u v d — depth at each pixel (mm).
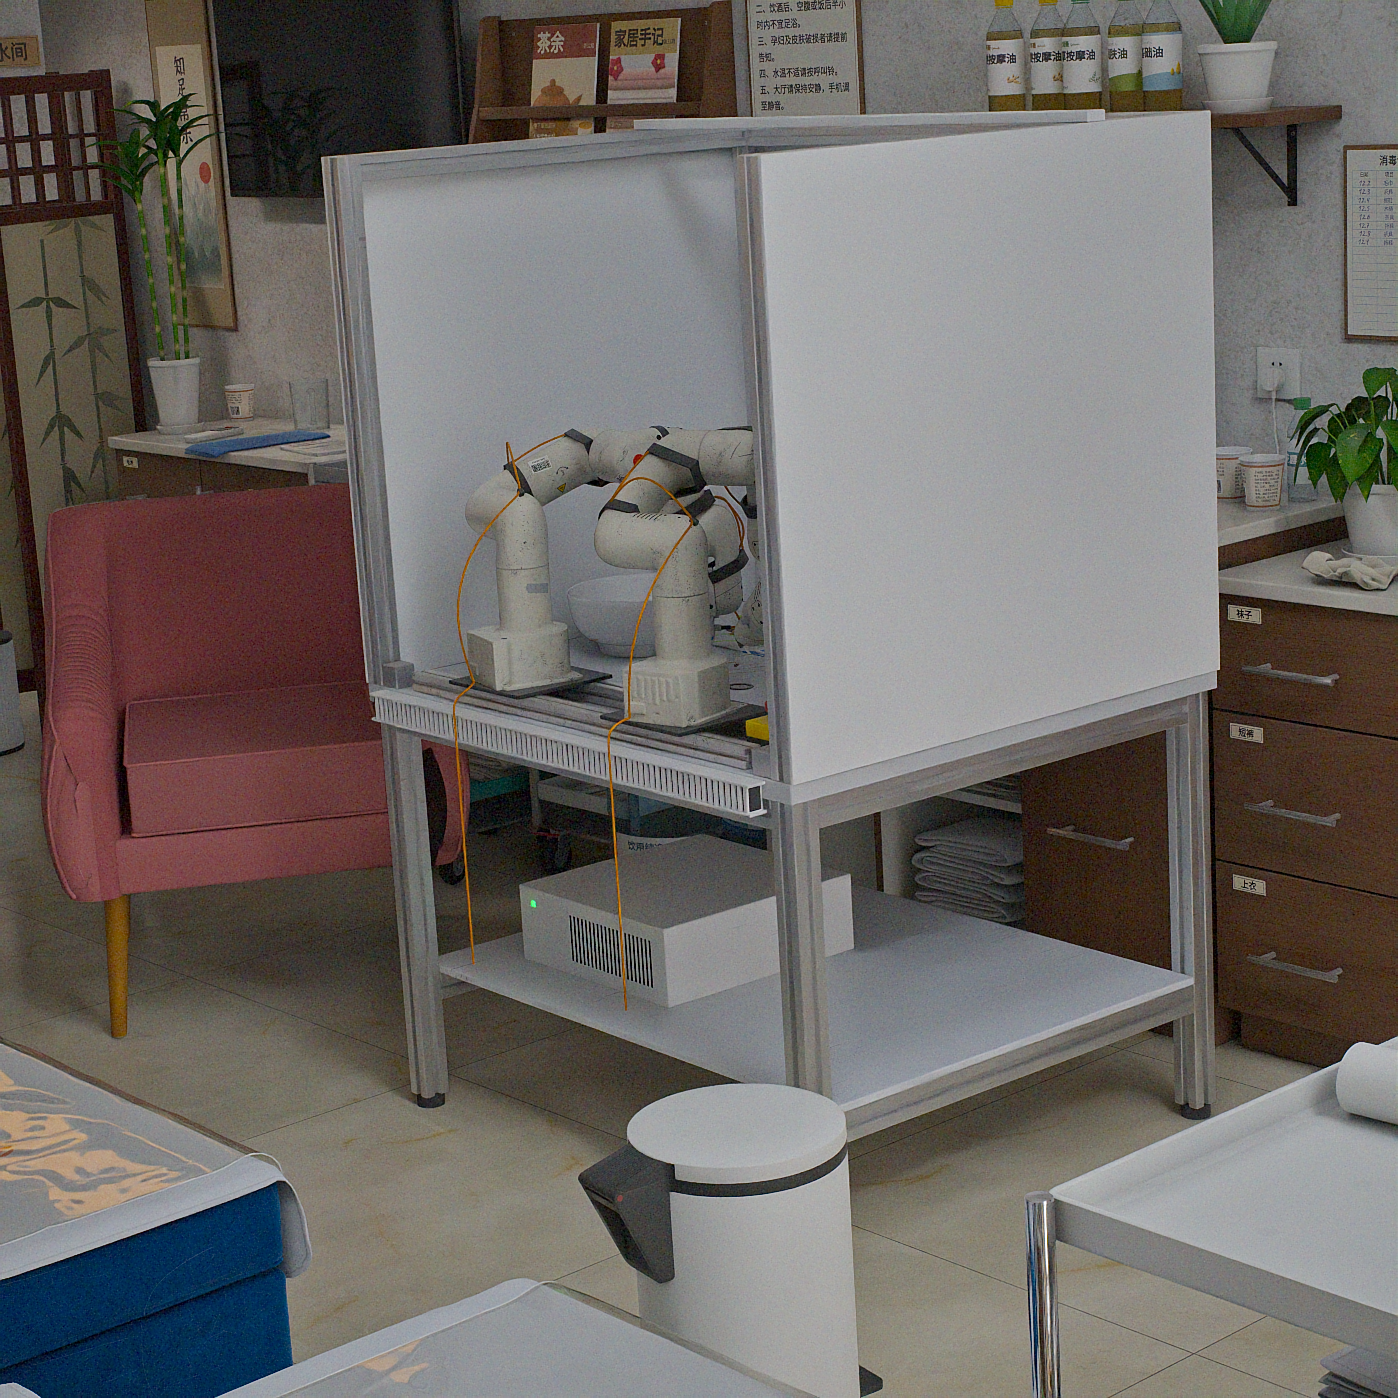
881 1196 4323
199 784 5118
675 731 4062
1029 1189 4318
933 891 5264
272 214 7148
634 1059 4957
